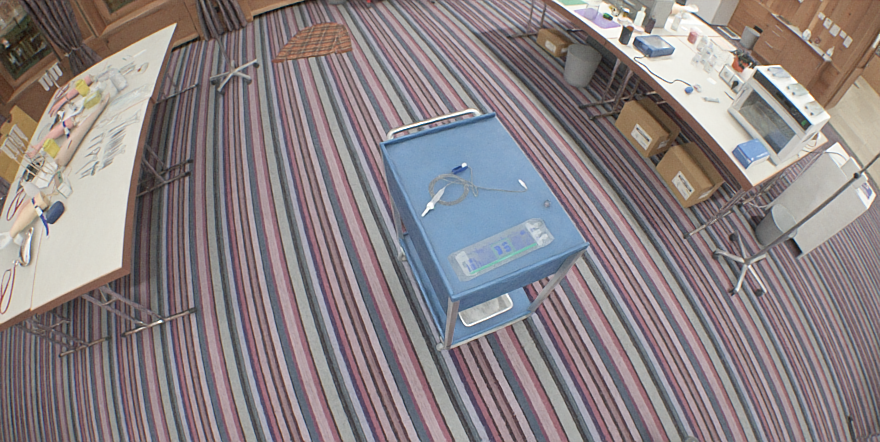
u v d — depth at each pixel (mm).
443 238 1053
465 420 1591
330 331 1809
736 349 1682
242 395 1623
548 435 1540
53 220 1272
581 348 1751
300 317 1843
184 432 1492
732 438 1420
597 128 2531
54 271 1154
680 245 2038
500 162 1192
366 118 2566
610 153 2407
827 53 2456
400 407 1624
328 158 2379
